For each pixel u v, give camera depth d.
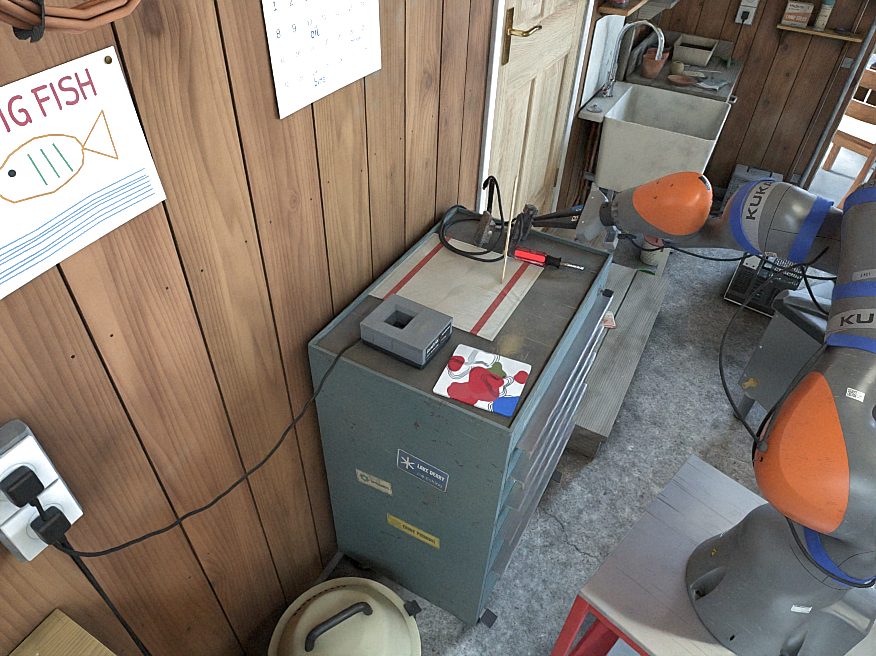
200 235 0.872
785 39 3.190
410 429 1.193
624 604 1.008
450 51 1.363
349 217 1.223
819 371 0.825
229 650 1.398
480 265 1.453
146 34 0.683
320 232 1.148
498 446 1.083
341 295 1.304
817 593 0.836
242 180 0.911
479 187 1.817
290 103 0.940
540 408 1.212
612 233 1.356
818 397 0.789
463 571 1.438
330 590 1.373
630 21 2.794
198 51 0.756
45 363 0.712
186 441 1.003
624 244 3.368
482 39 1.493
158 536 1.018
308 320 1.218
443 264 1.451
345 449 1.375
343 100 1.068
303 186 1.051
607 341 2.446
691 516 1.144
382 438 1.266
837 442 0.742
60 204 0.660
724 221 1.086
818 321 1.922
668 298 2.988
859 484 0.715
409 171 1.390
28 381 0.699
